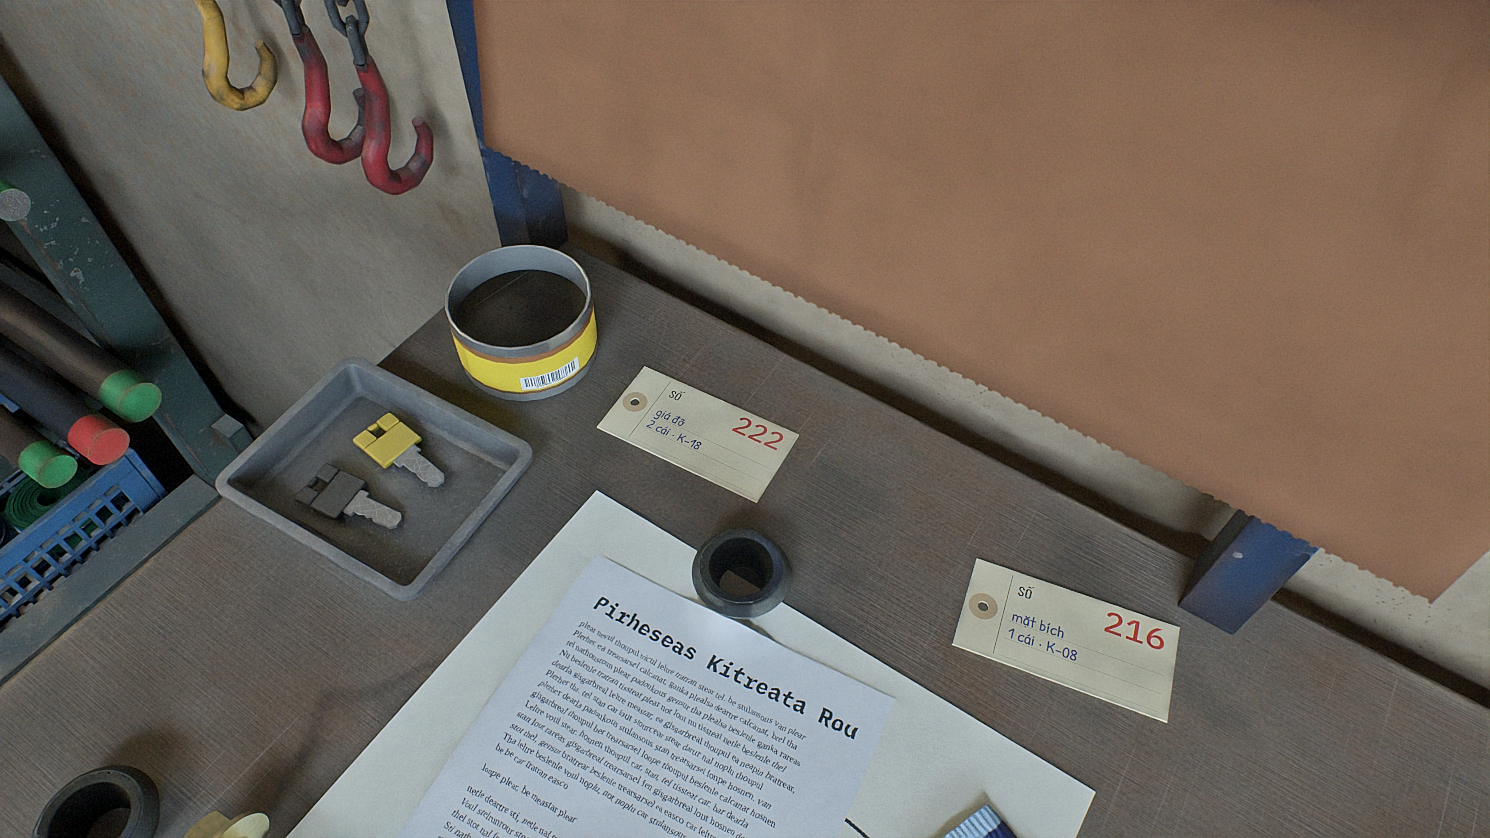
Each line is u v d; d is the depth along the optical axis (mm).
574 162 252
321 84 560
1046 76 174
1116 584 446
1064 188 183
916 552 455
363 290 859
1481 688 445
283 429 474
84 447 1069
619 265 607
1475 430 168
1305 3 152
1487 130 146
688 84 217
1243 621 422
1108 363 199
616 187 248
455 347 524
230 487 452
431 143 588
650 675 416
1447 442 171
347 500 458
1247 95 159
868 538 459
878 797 388
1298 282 170
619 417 497
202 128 821
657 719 405
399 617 432
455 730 402
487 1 237
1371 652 429
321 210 797
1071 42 169
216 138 818
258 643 424
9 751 396
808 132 207
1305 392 180
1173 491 470
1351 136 154
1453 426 169
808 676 417
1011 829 382
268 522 443
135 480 1366
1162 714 410
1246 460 194
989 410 505
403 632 428
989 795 390
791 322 548
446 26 545
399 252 769
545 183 529
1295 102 156
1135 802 390
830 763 395
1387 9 147
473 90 478
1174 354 190
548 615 432
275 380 1199
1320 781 396
